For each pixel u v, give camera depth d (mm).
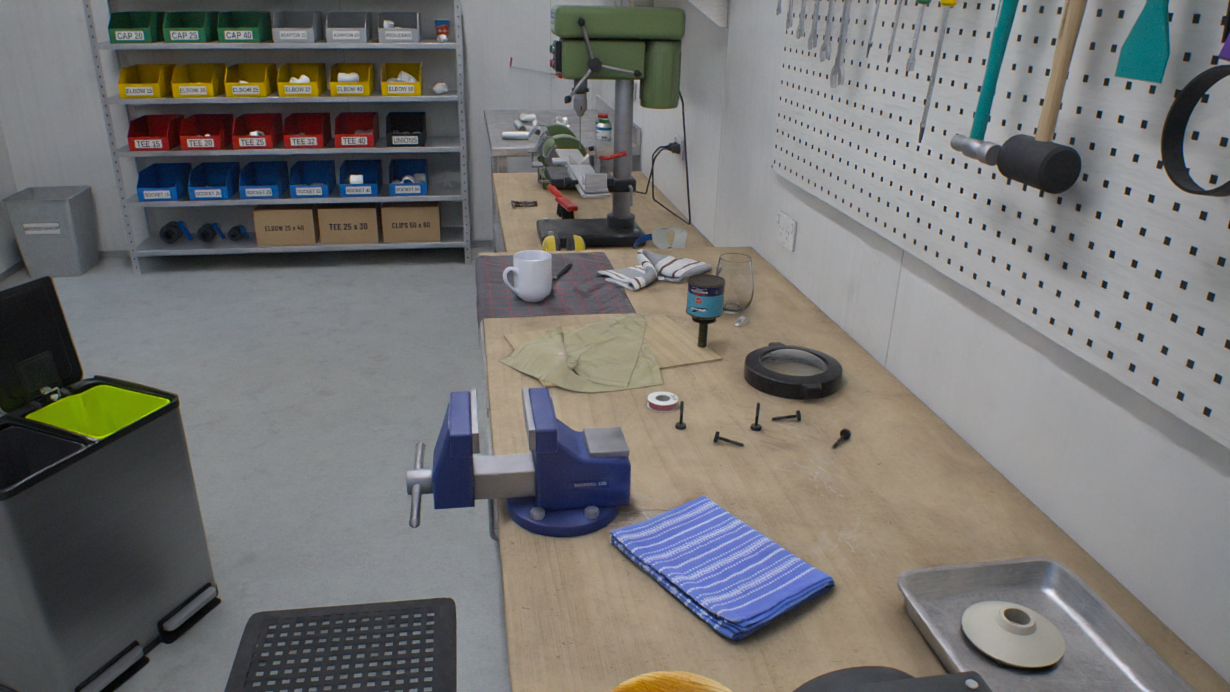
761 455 1313
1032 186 1049
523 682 874
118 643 2037
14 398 2039
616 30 2468
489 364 1605
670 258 2133
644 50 2530
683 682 830
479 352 3940
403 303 4519
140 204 4723
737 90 2455
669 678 832
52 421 2084
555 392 1501
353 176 4874
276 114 4981
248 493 2816
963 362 1377
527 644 925
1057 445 1157
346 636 2206
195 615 2259
